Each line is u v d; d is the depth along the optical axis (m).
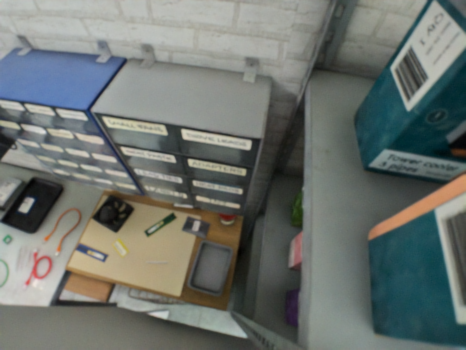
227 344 0.594
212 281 0.771
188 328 0.731
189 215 0.898
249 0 0.327
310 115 0.321
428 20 0.183
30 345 0.232
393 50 0.341
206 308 1.470
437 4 0.173
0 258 0.889
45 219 0.991
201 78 0.420
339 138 0.298
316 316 0.189
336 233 0.229
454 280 0.120
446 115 0.181
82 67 0.434
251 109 0.379
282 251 0.556
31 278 0.856
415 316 0.142
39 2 0.380
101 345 0.316
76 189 1.077
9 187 1.040
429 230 0.148
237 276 1.583
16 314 0.331
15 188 1.038
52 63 0.442
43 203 1.028
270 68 0.417
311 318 0.188
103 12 0.382
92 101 0.382
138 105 0.378
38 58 0.452
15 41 0.465
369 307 0.193
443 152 0.217
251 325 0.480
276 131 0.556
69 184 1.090
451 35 0.156
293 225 0.584
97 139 0.445
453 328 0.113
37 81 0.410
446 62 0.160
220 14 0.353
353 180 0.263
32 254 0.906
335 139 0.297
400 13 0.297
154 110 0.372
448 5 0.160
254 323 0.446
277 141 0.587
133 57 0.453
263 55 0.398
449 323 0.116
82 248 0.811
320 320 0.187
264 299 0.498
